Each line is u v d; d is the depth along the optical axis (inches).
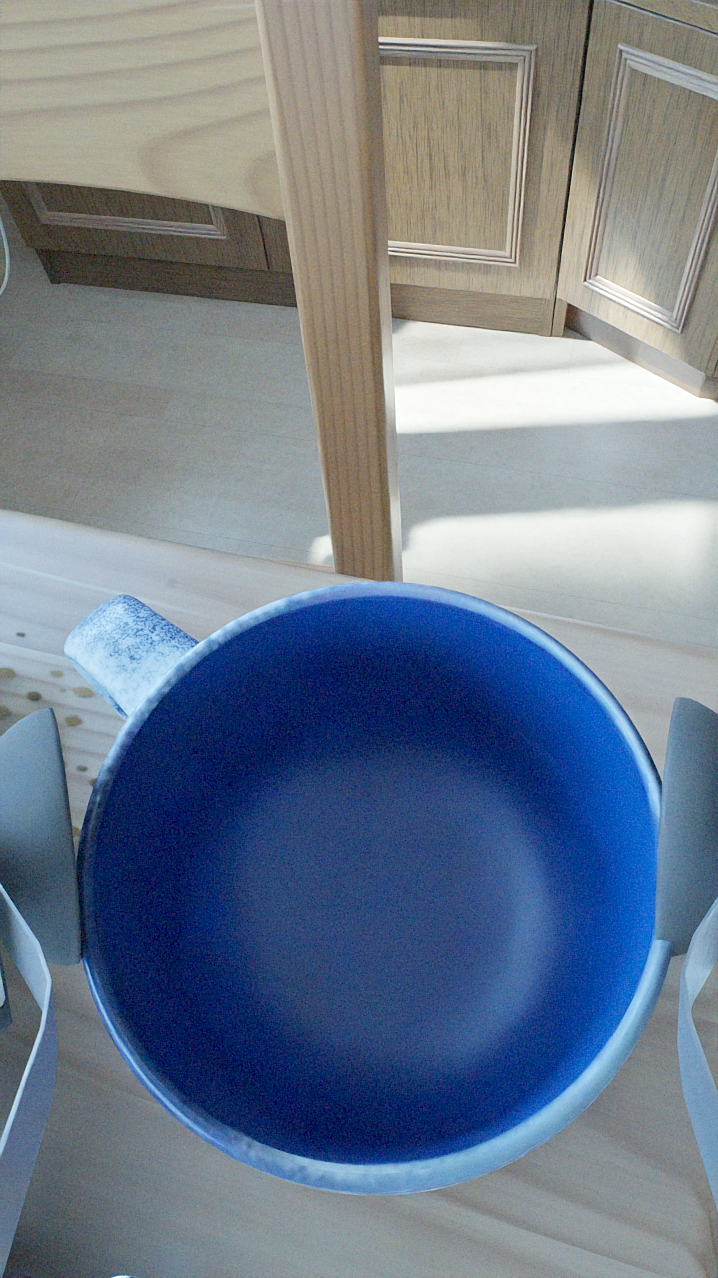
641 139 38.21
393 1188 4.31
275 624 6.17
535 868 7.22
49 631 9.34
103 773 5.57
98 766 8.49
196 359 53.85
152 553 9.74
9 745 4.95
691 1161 6.44
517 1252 6.26
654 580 43.02
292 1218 6.49
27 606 9.53
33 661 9.17
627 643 8.66
